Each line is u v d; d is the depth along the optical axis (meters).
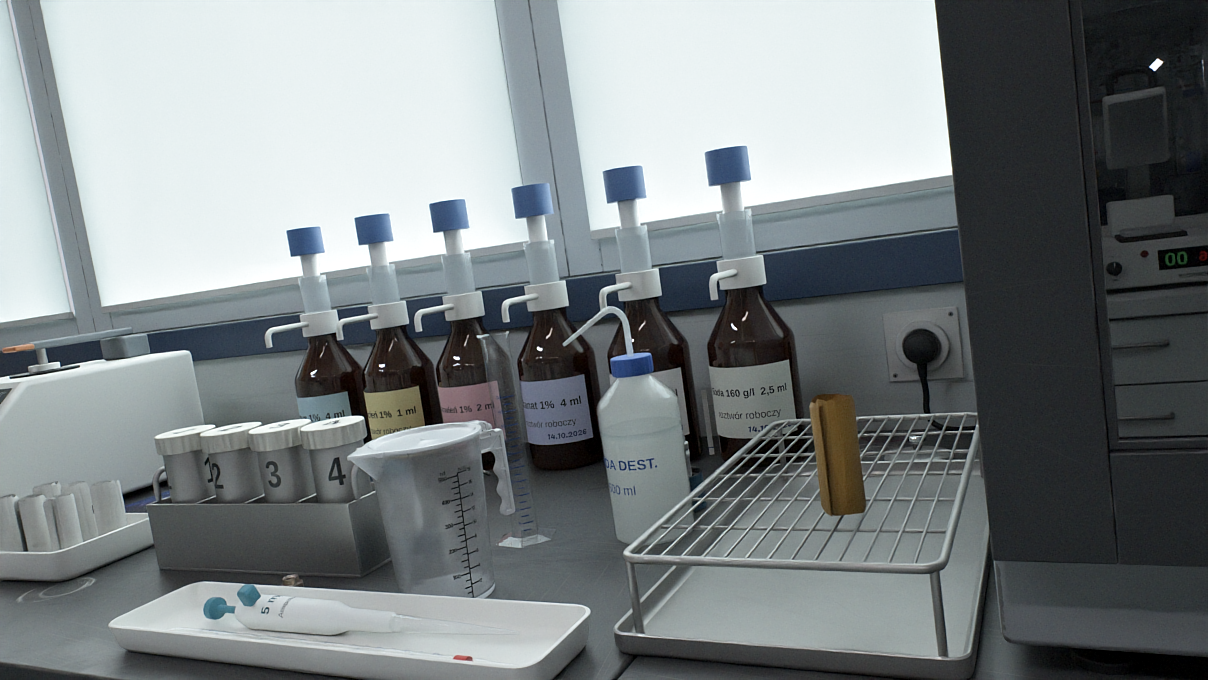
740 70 1.122
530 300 1.080
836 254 1.054
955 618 0.555
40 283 1.821
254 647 0.627
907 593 0.601
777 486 0.889
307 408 1.262
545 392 1.082
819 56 1.077
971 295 0.430
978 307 0.429
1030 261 0.416
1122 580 0.447
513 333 1.286
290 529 0.829
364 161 1.406
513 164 1.288
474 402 1.139
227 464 0.871
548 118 1.263
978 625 0.525
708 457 1.057
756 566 0.534
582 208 1.261
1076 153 0.401
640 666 0.557
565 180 1.266
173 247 1.630
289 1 1.423
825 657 0.513
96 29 1.631
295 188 1.478
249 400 1.547
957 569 0.628
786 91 1.101
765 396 0.965
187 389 1.386
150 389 1.330
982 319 0.429
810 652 0.517
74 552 0.923
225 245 1.571
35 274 1.824
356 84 1.390
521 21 1.258
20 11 1.732
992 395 0.432
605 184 1.040
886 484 0.845
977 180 0.421
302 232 1.257
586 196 1.244
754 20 1.105
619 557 0.759
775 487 0.887
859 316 1.065
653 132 1.186
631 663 0.564
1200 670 0.464
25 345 1.276
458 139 1.323
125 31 1.598
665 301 1.160
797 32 1.084
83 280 1.774
